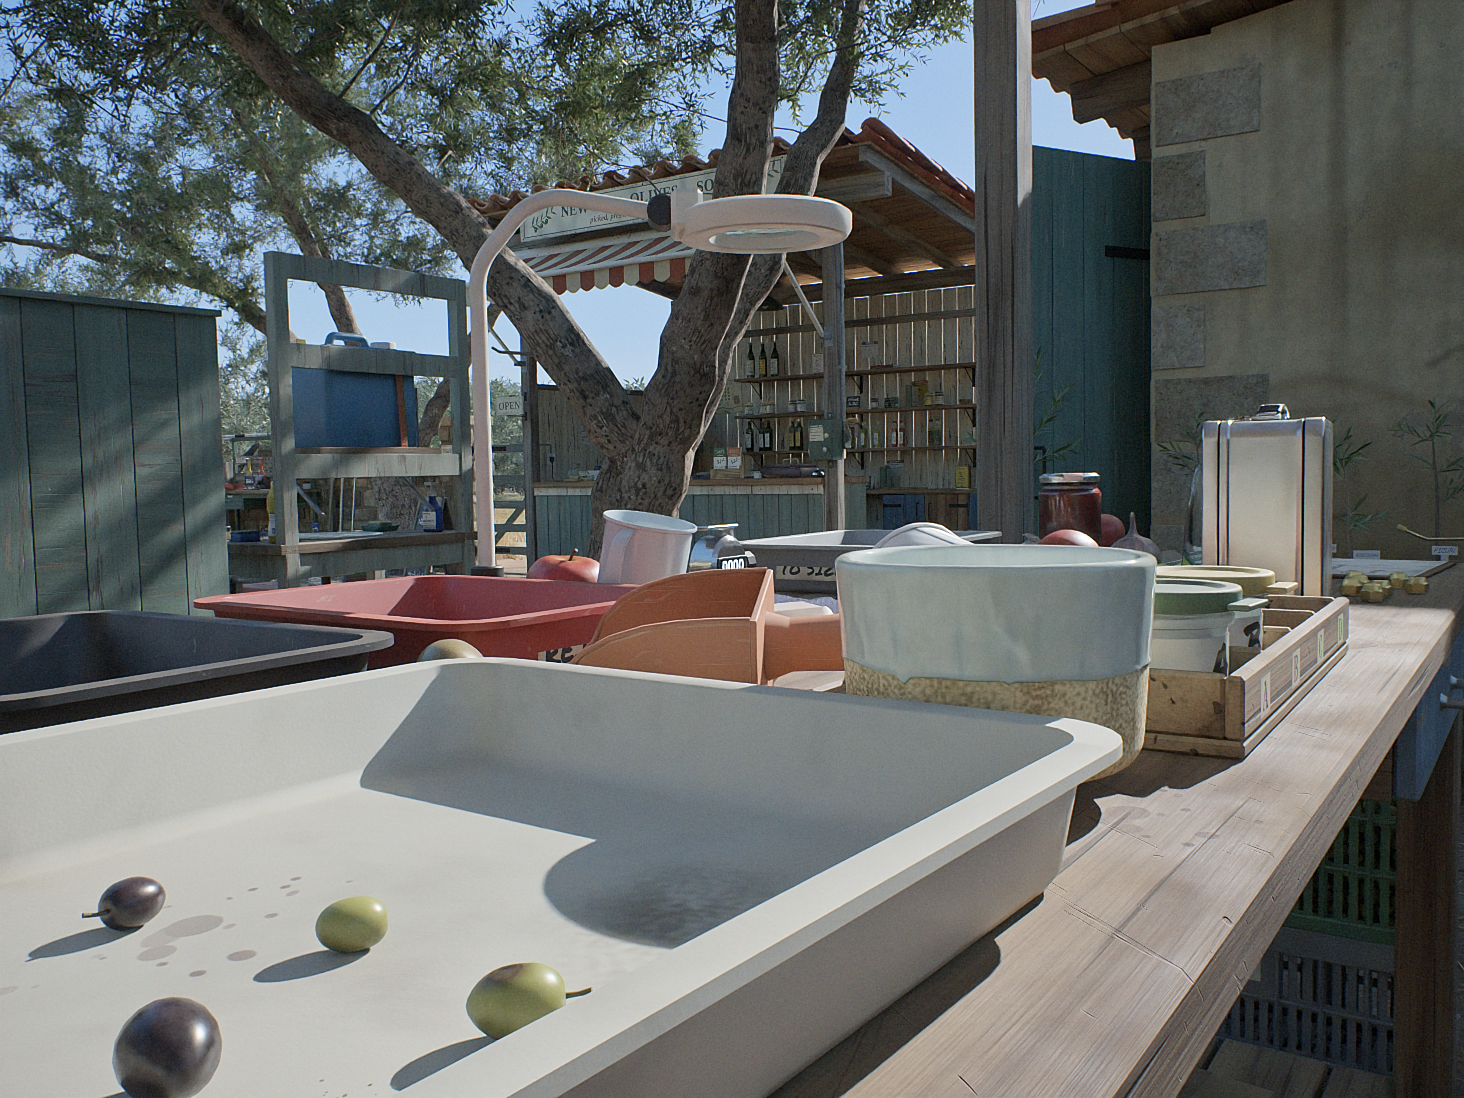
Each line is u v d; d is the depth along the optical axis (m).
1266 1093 1.188
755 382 10.421
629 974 0.200
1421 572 1.276
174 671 0.495
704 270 4.395
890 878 0.244
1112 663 0.424
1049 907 0.350
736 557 1.167
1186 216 4.286
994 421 2.452
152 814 0.424
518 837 0.414
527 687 0.519
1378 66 3.934
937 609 0.421
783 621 0.580
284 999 0.289
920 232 8.848
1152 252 4.365
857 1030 0.276
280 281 3.408
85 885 0.374
